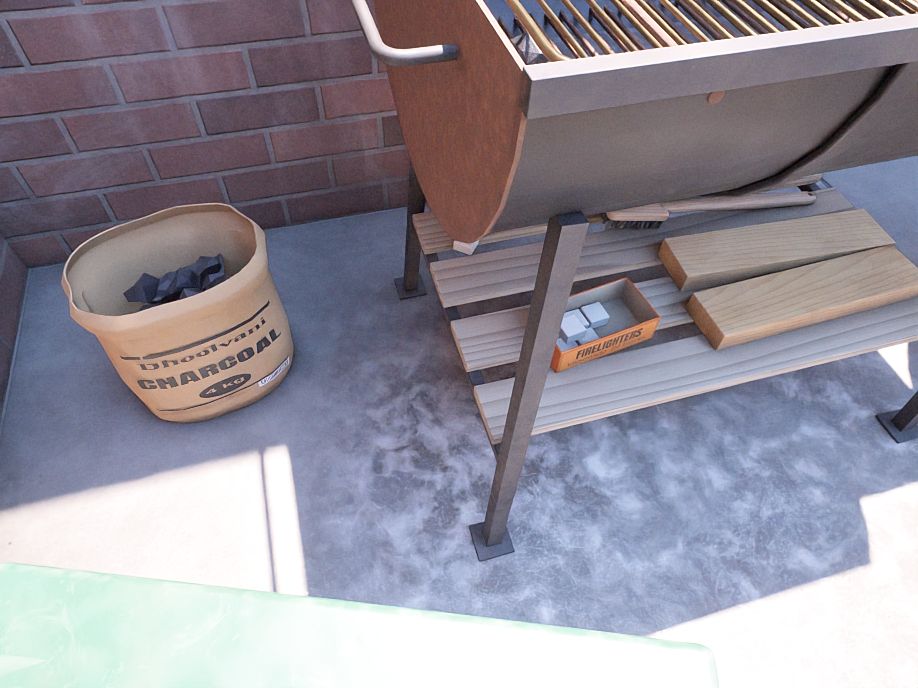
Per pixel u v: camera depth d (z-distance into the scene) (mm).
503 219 493
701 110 411
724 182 538
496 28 378
